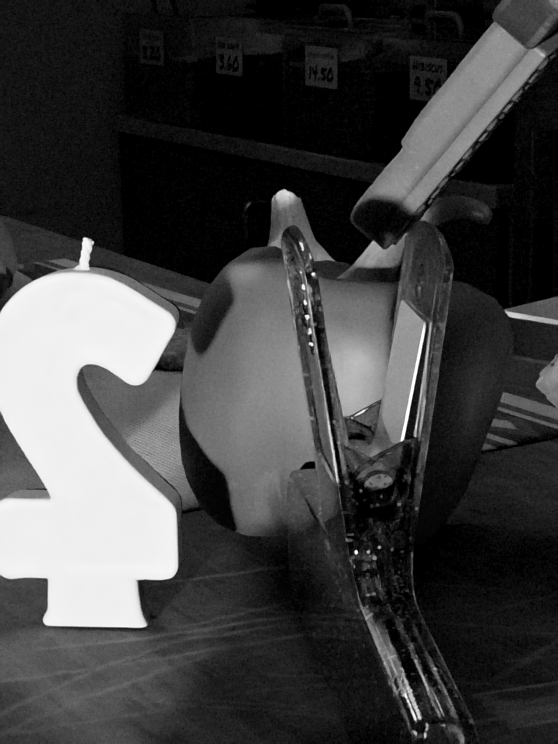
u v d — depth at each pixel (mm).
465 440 445
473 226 2728
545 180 2511
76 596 420
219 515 457
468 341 438
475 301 450
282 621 425
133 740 365
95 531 417
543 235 2527
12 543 419
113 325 405
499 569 457
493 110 383
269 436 440
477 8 3306
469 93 382
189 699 384
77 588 420
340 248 3048
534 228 2517
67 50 3632
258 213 3263
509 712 375
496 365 446
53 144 3656
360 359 430
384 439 359
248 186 3280
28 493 423
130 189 3684
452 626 421
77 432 412
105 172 3721
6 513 417
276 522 455
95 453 412
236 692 387
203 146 3381
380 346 429
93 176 3710
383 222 403
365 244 2982
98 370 659
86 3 3633
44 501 416
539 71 384
